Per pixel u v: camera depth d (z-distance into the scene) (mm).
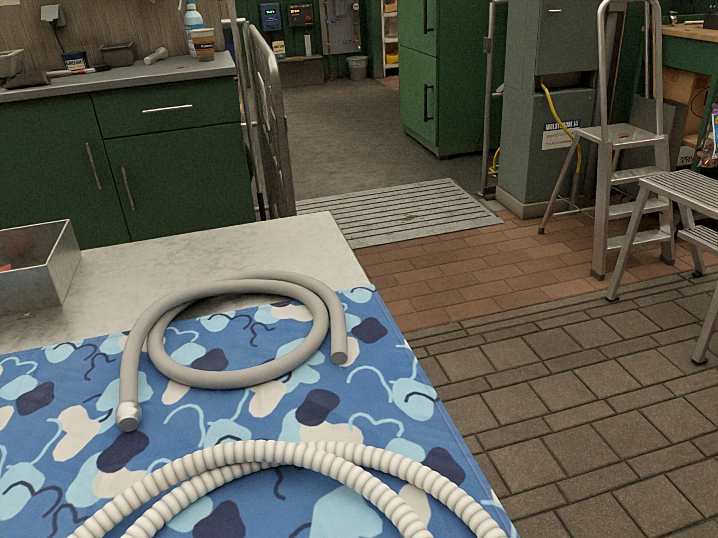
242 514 374
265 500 383
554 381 1722
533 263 2381
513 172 2789
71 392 494
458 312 2085
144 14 2143
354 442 426
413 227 2737
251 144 2496
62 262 658
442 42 3282
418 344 1926
